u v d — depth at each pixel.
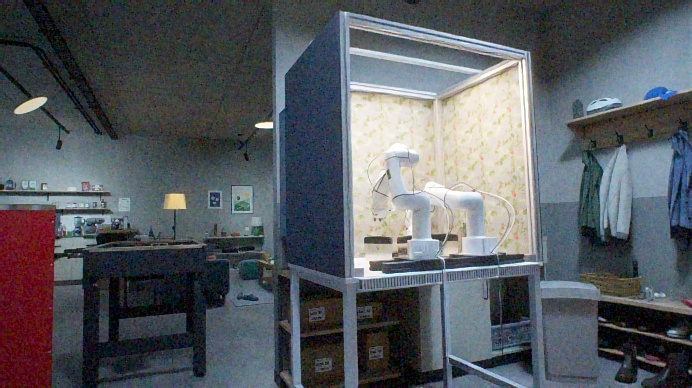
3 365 1.602
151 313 3.824
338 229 1.524
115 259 2.598
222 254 8.728
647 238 2.995
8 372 1.614
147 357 3.222
